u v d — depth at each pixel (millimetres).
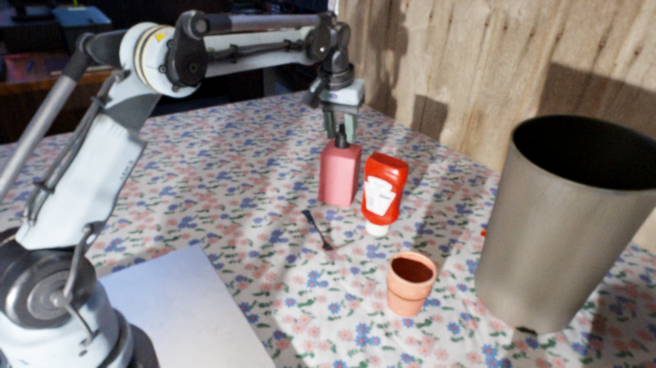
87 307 384
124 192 877
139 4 3108
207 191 900
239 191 907
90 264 369
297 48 560
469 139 1103
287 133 1189
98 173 361
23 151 364
